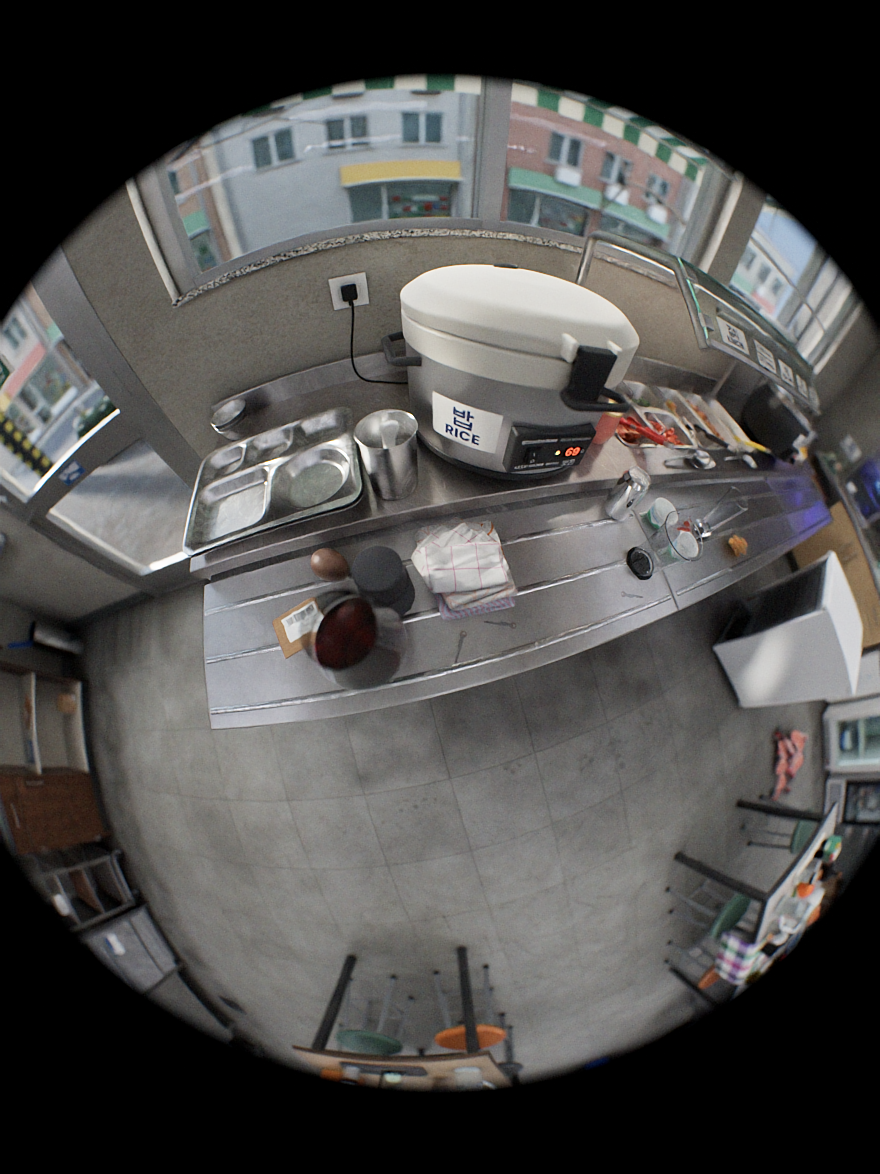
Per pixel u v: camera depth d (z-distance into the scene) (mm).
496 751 1166
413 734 1193
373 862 954
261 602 523
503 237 369
